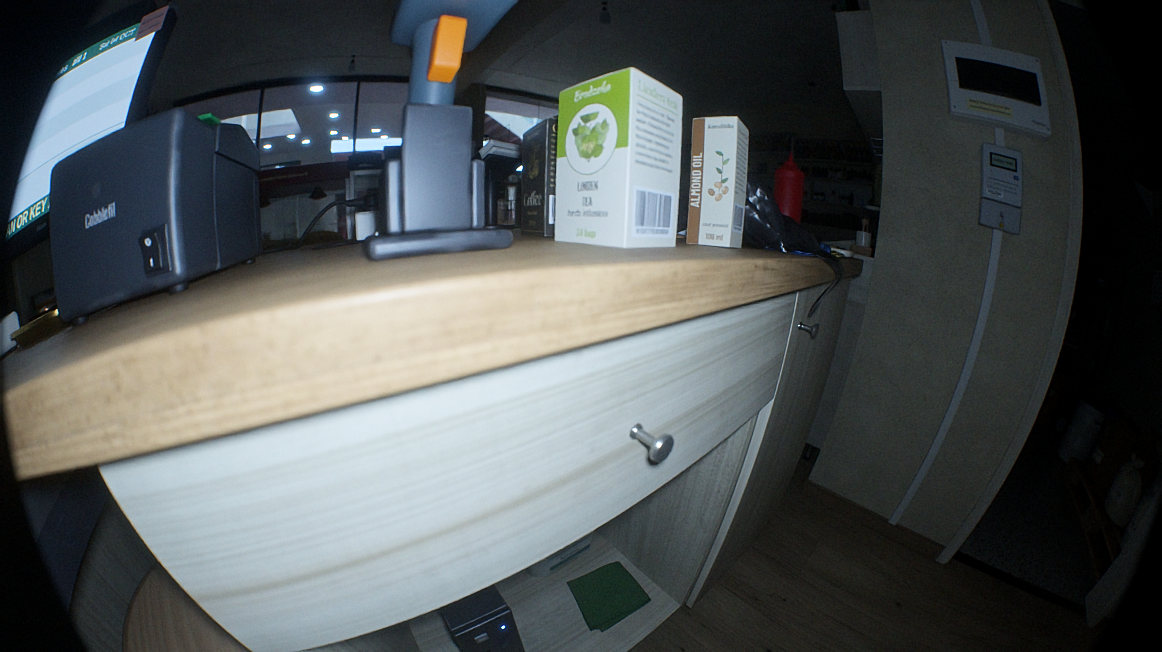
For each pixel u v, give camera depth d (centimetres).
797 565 80.7
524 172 33.2
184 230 9.5
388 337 9.0
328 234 127.7
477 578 17.2
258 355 6.4
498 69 380.3
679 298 17.4
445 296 9.8
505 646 39.3
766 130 453.6
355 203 38.0
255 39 141.8
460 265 12.7
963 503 59.0
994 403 52.6
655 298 16.1
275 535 9.0
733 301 21.5
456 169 17.2
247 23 113.2
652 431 24.2
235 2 79.3
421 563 14.4
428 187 16.5
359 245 29.7
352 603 11.9
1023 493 67.3
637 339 20.0
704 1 206.2
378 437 11.7
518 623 58.3
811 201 419.3
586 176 22.9
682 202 43.8
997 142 37.6
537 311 12.1
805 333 46.0
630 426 22.2
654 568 69.1
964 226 55.2
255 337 6.3
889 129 65.7
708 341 25.7
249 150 17.7
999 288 49.1
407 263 13.7
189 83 131.4
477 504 15.8
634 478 24.7
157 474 5.0
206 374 5.4
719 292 20.0
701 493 54.6
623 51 331.8
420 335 9.6
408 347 9.4
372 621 12.9
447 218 17.8
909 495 75.1
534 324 12.2
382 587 13.0
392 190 15.3
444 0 11.3
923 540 69.1
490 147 47.5
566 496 20.1
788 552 86.2
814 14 177.3
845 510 96.0
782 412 49.6
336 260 16.8
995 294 50.5
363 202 38.6
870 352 87.2
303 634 9.9
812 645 54.0
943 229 61.0
